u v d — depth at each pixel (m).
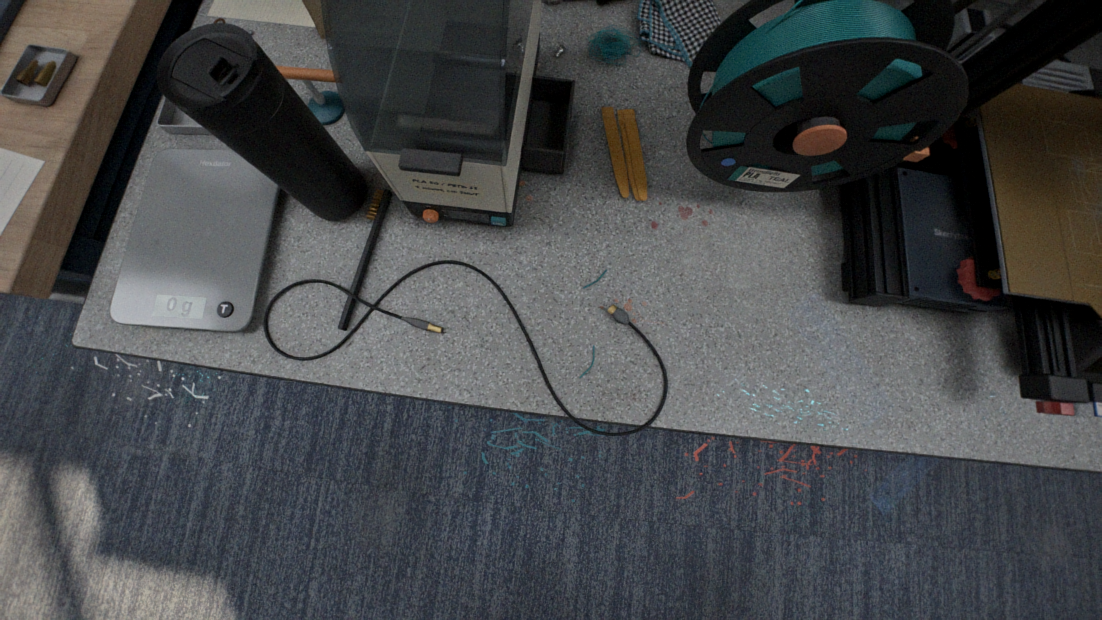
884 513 1.141
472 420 1.178
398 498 1.127
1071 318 0.452
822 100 0.280
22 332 1.200
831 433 0.418
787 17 0.278
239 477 1.127
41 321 1.209
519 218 0.462
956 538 1.128
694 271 0.453
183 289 0.418
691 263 0.455
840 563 1.110
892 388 0.430
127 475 1.118
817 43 0.261
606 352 0.432
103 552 1.072
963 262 0.382
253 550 1.086
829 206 0.475
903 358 0.437
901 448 0.416
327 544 1.095
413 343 0.430
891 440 0.417
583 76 0.506
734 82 0.277
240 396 1.176
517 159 0.403
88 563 1.064
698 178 0.478
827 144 0.306
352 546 1.096
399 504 1.123
